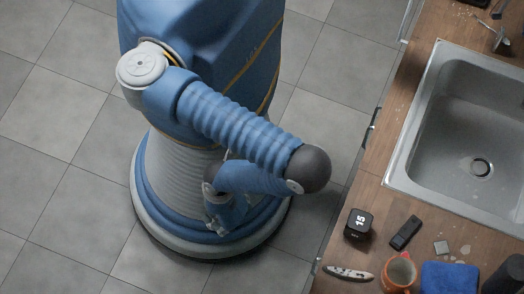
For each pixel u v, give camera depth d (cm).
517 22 252.7
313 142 333.4
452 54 246.5
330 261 218.3
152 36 199.7
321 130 335.9
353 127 337.1
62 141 328.5
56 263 307.8
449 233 223.2
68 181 321.6
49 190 319.6
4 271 305.6
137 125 332.9
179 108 193.8
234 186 213.5
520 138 255.5
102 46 347.4
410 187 228.0
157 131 269.0
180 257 311.0
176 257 310.9
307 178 185.0
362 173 229.3
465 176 249.3
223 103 192.8
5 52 344.1
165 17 197.9
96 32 350.1
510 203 246.3
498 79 246.8
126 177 323.4
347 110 340.2
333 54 351.1
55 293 303.1
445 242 221.6
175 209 291.3
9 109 333.3
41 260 308.0
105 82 340.4
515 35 250.7
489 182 248.8
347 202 225.5
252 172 205.5
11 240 310.7
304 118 337.8
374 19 359.4
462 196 246.5
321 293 214.6
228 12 208.8
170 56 199.9
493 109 258.7
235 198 238.7
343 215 223.9
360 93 343.8
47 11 353.3
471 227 224.2
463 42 248.7
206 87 195.8
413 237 222.2
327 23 357.4
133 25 203.8
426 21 251.3
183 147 260.7
